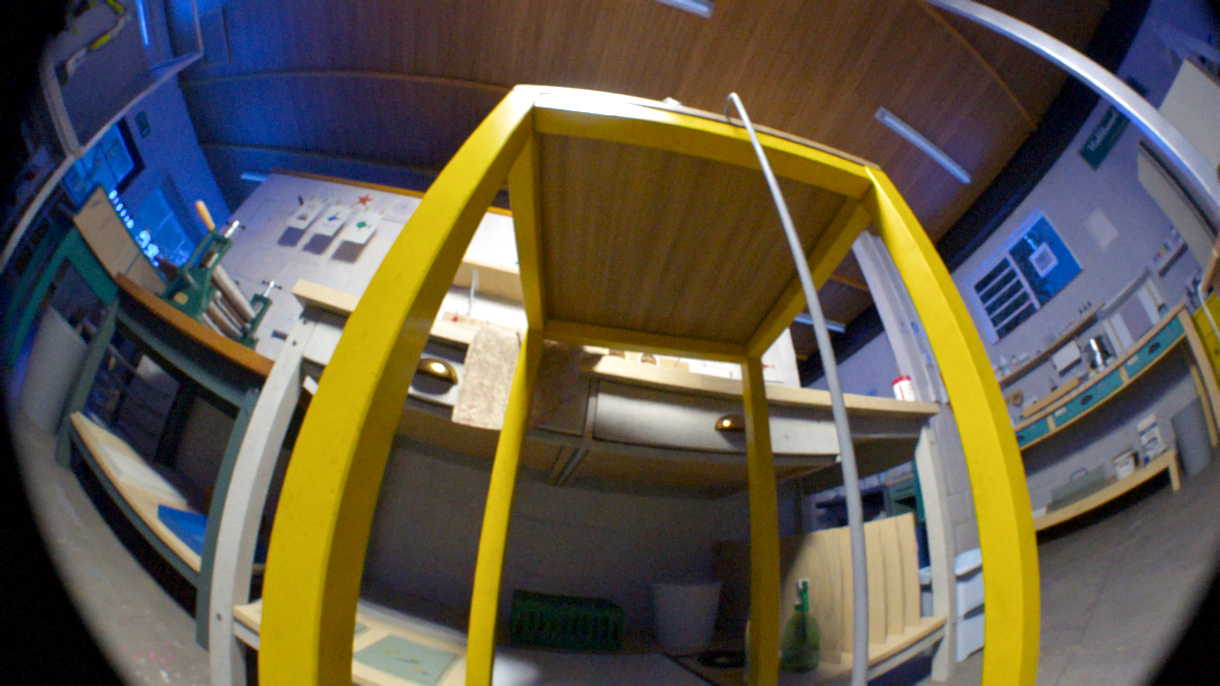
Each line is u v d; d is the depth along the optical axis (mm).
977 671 294
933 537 647
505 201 2879
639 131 307
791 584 685
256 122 1971
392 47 1764
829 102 2019
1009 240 2121
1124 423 762
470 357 576
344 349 127
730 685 430
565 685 405
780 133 332
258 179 2418
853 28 1587
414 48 1800
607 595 962
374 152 2437
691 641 706
